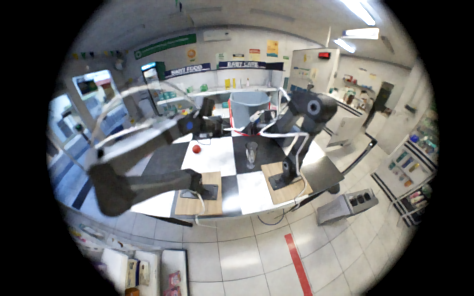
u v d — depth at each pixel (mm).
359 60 2267
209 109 320
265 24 2084
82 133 820
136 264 195
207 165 545
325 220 703
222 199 398
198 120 280
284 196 390
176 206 344
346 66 3007
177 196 390
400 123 980
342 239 565
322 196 1039
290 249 639
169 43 2076
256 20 1871
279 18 1621
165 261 423
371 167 1214
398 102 941
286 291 319
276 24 1995
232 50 2740
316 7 839
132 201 124
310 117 230
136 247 390
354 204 683
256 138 732
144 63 2174
